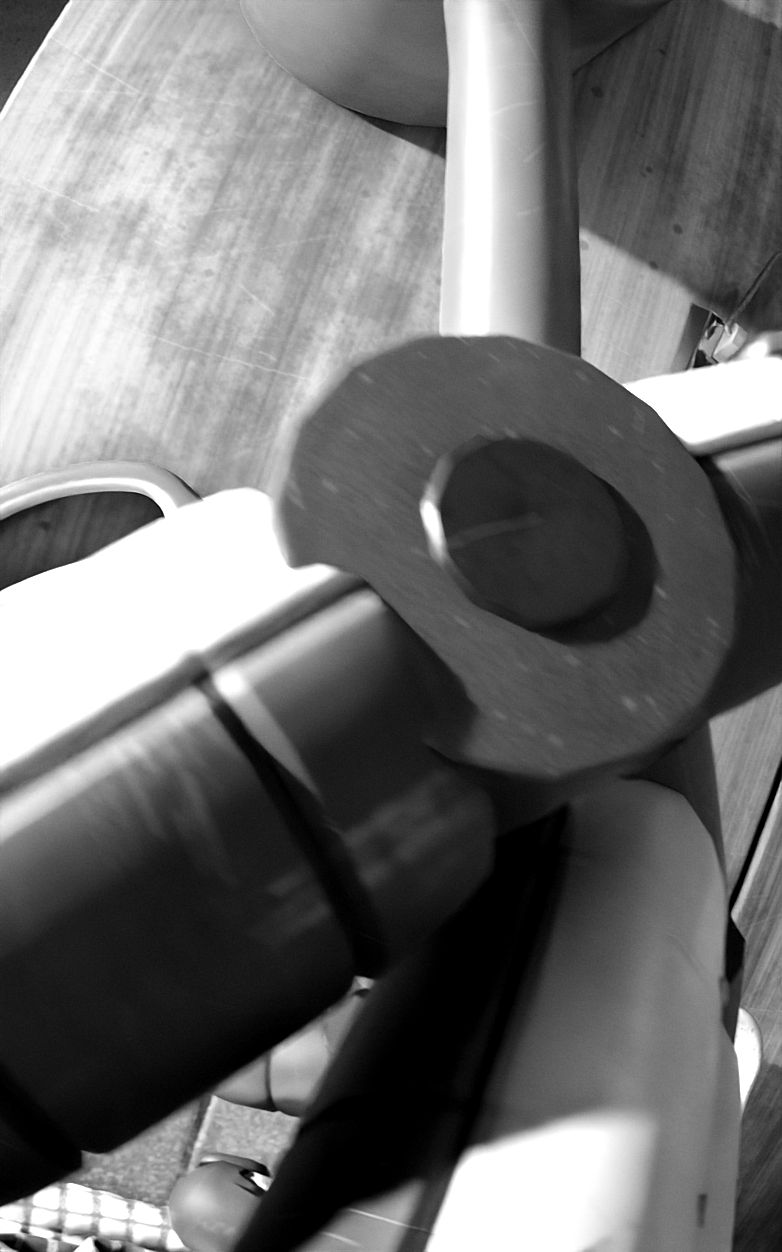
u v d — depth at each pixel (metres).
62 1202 0.240
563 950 0.050
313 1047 0.125
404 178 0.254
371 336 0.256
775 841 0.304
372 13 0.185
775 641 0.052
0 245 0.230
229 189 0.243
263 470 0.253
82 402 0.240
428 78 0.213
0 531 0.238
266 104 0.242
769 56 0.280
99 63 0.229
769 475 0.051
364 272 0.254
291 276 0.249
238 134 0.242
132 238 0.238
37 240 0.232
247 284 0.247
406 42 0.194
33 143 0.228
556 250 0.156
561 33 0.157
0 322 0.232
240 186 0.243
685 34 0.271
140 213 0.238
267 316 0.249
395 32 0.191
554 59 0.155
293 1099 0.124
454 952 0.051
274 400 0.252
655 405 0.053
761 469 0.051
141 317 0.241
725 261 0.281
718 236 0.279
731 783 0.297
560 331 0.157
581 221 0.268
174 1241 0.244
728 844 0.299
